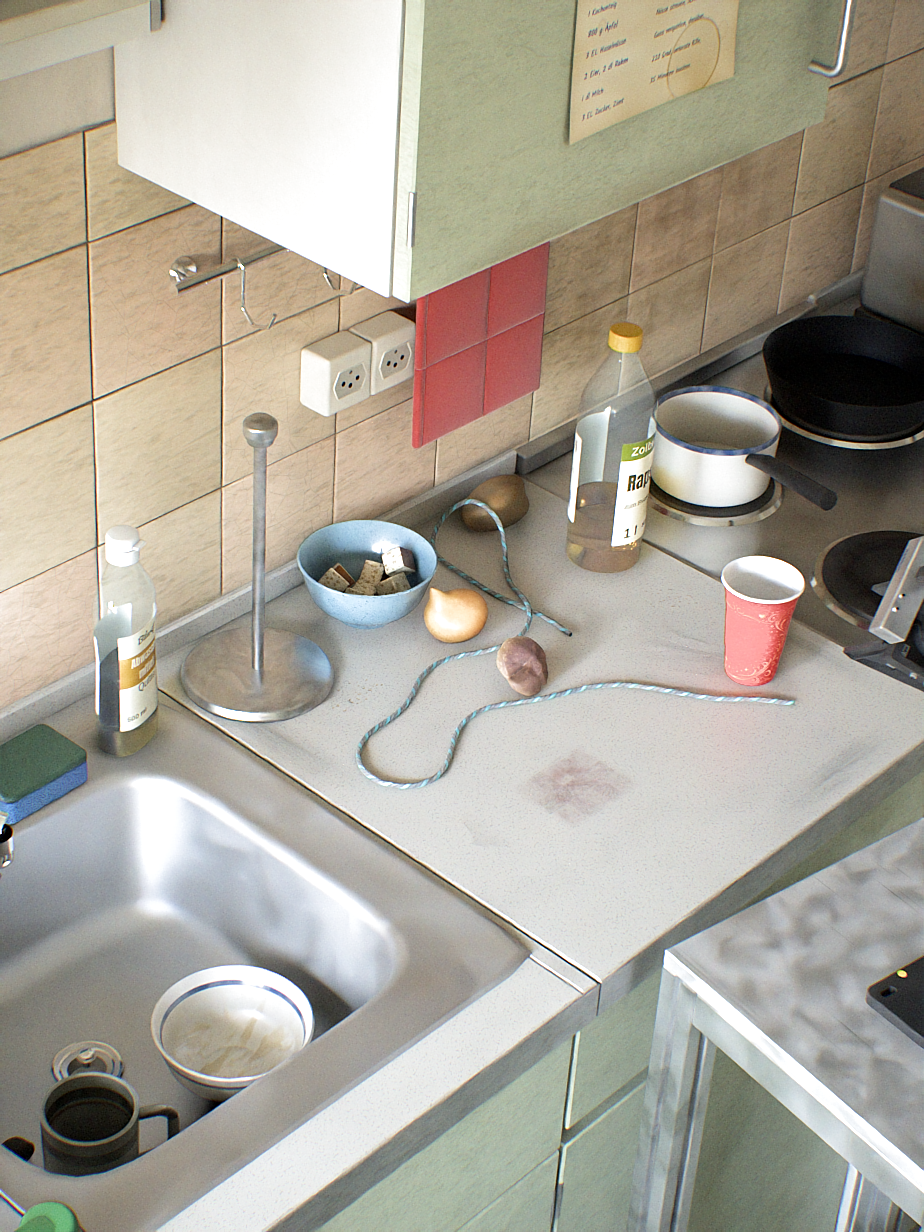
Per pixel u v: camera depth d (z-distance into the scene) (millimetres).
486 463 2597
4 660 2168
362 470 2445
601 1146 2169
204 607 2343
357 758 2200
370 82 1760
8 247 1960
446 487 2554
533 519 2564
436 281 1843
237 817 2133
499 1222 2078
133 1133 1918
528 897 2062
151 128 1961
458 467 2569
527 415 2624
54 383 2065
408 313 2390
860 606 2441
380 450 2453
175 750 2204
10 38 1589
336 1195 1800
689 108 1997
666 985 1999
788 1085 1906
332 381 2282
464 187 1819
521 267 2405
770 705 2311
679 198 2664
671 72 1950
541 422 2651
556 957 2002
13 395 2035
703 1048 2027
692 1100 2065
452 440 2539
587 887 2077
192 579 2317
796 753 2250
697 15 1943
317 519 2424
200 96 1902
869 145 2925
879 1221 2437
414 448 2403
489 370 2436
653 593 2460
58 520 2143
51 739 2156
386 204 1798
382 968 2037
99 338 2083
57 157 1958
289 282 2237
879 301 2916
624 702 2302
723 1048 1963
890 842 2116
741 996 1944
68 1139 1893
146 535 2240
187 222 2102
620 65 1894
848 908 2040
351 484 2441
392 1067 1888
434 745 2231
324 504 2422
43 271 2000
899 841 2118
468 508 2514
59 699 2233
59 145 1954
